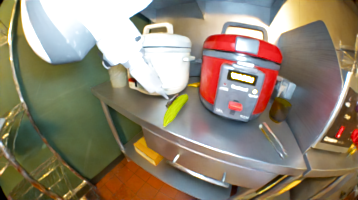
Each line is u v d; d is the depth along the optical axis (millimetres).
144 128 337
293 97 291
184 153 289
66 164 342
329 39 82
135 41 167
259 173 192
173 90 441
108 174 707
